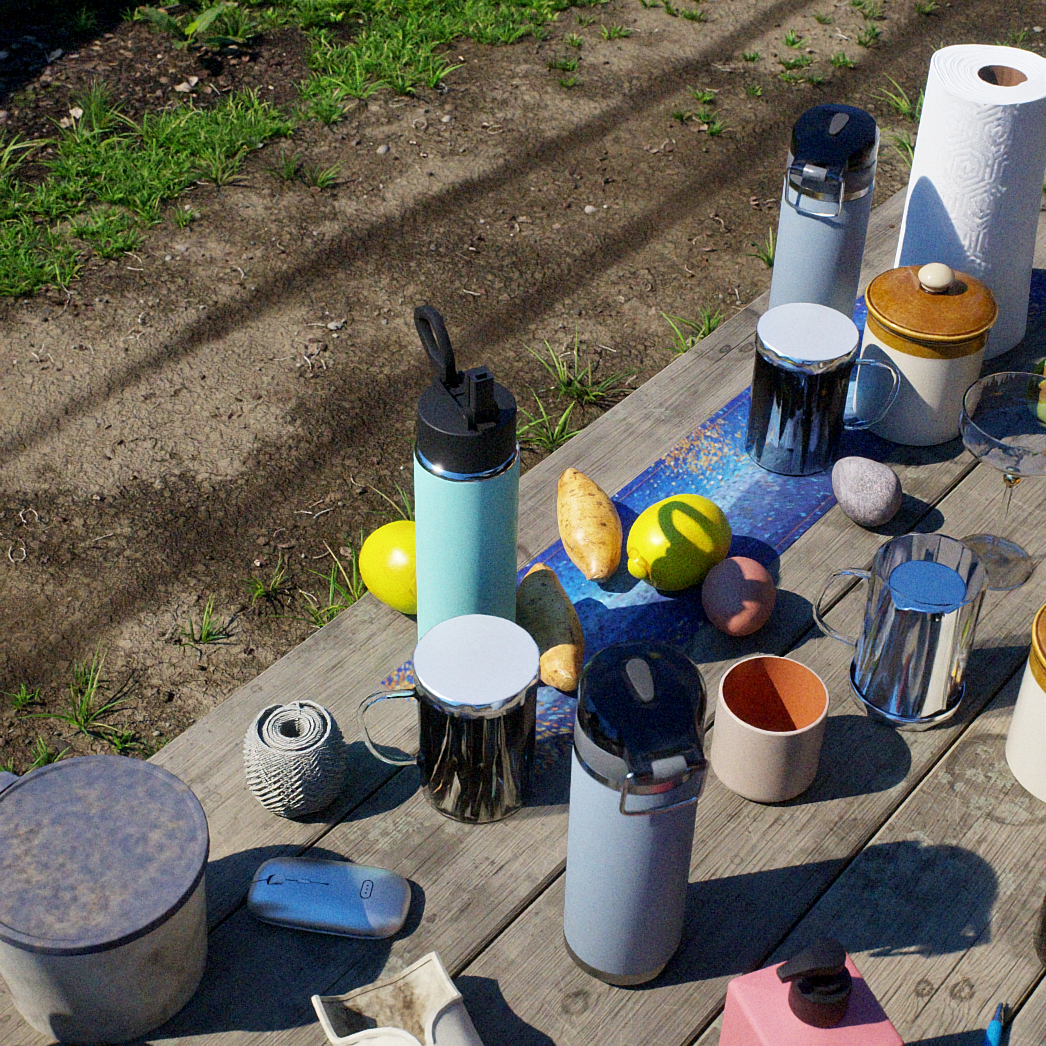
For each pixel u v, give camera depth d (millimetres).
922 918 1270
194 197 3488
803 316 1598
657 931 1182
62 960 1106
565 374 3043
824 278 1664
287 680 1430
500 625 1293
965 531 1586
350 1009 1195
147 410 2976
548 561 1542
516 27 4037
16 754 2407
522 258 3351
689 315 3219
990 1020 1200
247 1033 1187
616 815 1103
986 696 1436
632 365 3101
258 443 2916
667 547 1471
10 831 1158
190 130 3652
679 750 1076
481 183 3562
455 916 1261
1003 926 1266
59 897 1120
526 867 1295
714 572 1462
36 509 2781
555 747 1382
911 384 1630
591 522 1511
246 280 3276
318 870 1262
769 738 1293
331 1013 1180
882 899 1282
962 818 1340
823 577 1536
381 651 1457
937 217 1680
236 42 3978
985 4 4226
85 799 1180
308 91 3794
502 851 1306
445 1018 1110
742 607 1432
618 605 1503
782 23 4129
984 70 1650
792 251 1661
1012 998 1221
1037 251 1937
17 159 3579
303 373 3063
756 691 1373
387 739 1386
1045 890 1291
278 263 3318
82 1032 1164
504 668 1261
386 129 3707
